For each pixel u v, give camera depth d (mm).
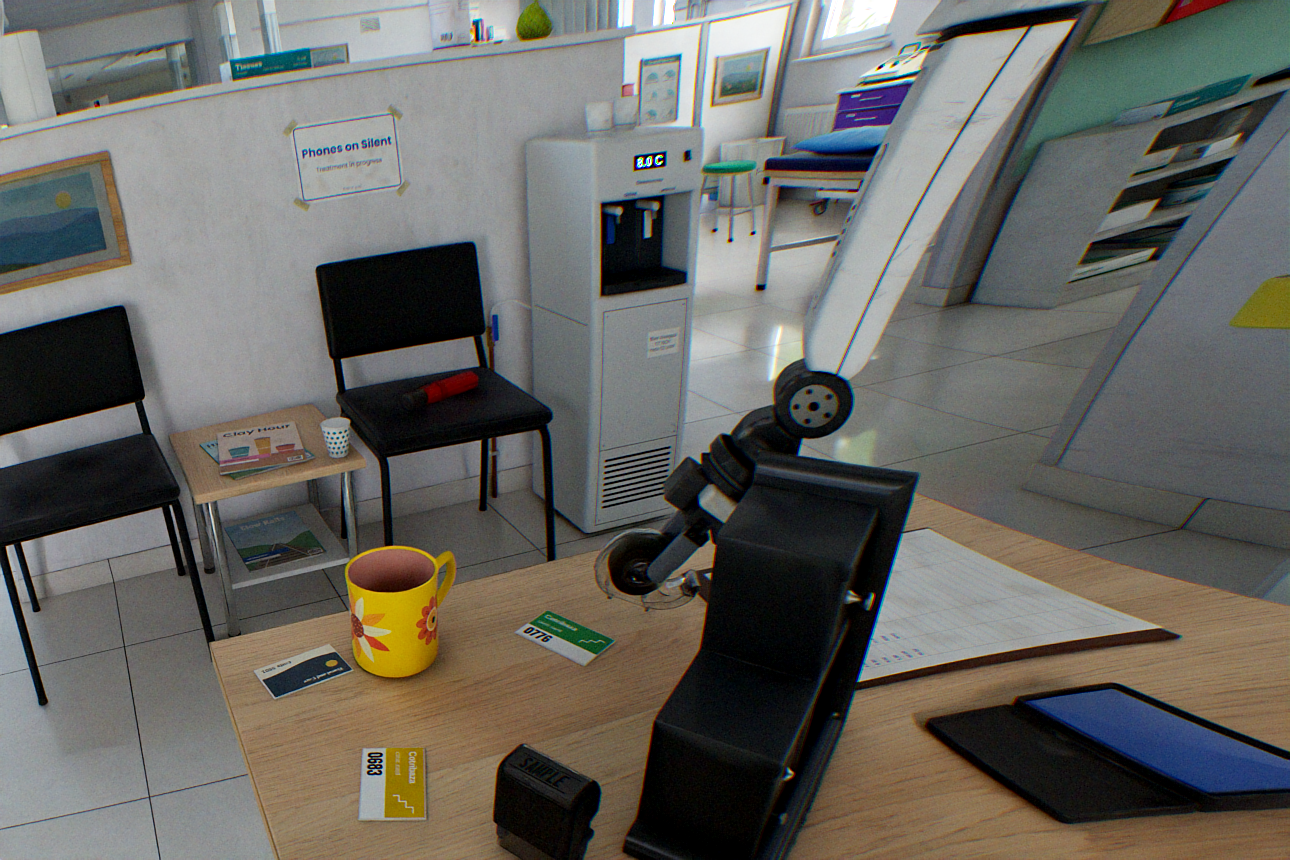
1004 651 637
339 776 710
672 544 674
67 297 2183
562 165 1886
